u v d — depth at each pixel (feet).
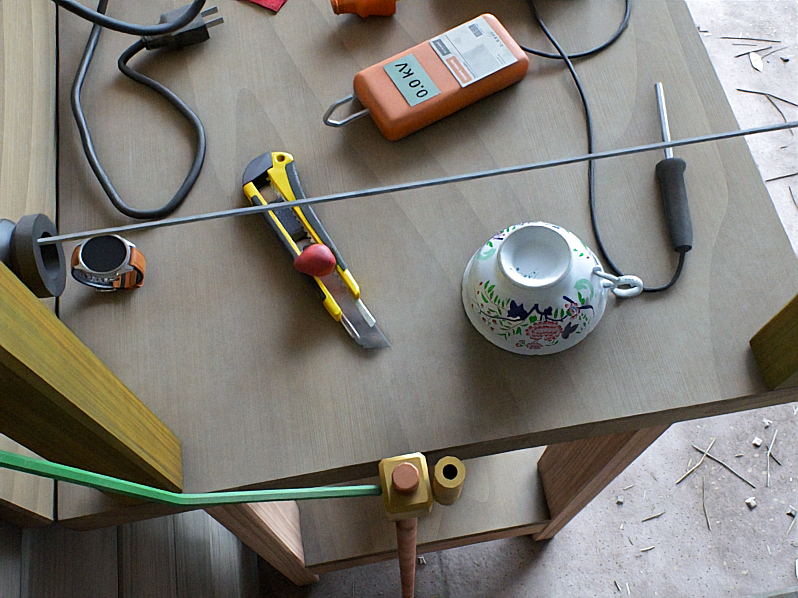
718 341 1.791
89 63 2.110
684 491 4.578
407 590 3.192
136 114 2.060
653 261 1.876
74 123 2.049
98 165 1.956
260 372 1.763
